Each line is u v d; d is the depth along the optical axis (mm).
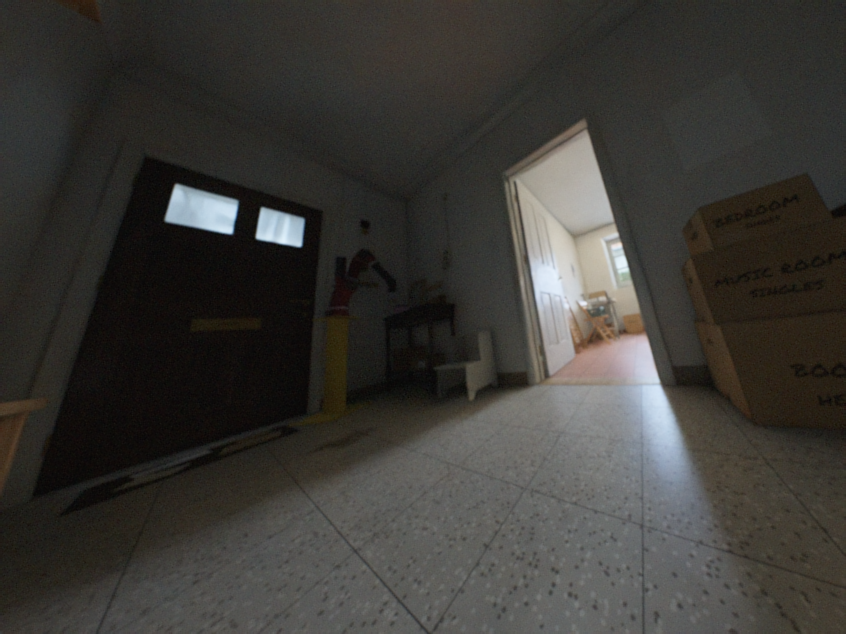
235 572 425
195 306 1348
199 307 1360
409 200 2977
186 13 1184
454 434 930
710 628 257
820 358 589
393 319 2192
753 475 468
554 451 690
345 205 2306
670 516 409
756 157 1012
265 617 340
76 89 1049
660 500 447
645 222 1261
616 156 1400
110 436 1039
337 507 576
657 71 1310
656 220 1229
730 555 329
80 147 1143
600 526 413
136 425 1100
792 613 257
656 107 1292
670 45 1283
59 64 936
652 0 1374
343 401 1607
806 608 259
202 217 1467
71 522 675
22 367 917
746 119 1046
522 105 1941
